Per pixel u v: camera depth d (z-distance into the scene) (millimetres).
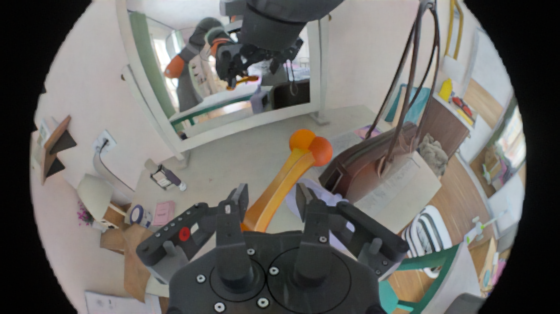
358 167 184
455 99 376
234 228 58
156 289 150
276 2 57
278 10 68
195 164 372
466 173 775
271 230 242
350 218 73
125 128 266
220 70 151
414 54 68
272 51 158
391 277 552
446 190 789
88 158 215
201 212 76
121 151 306
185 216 69
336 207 87
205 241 78
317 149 132
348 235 81
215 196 299
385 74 398
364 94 466
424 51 278
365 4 168
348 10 197
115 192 409
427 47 252
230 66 177
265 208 111
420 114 560
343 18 221
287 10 65
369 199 250
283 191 117
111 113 203
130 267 160
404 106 118
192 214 72
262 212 110
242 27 106
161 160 420
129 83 154
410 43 67
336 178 213
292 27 95
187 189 319
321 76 309
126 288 114
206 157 384
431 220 587
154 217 253
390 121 607
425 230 627
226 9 92
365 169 187
